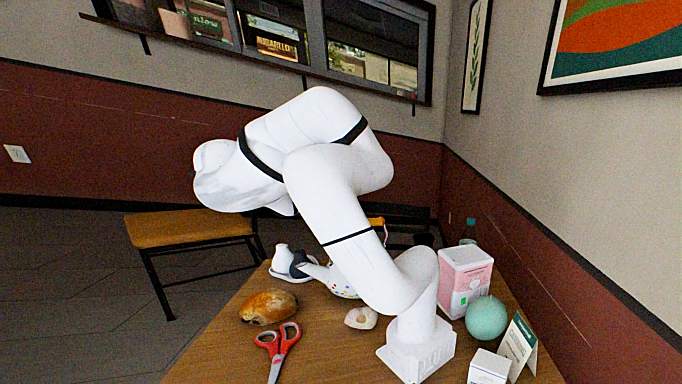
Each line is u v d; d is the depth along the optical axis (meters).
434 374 0.559
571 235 0.726
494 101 1.310
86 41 1.638
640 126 0.519
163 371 1.091
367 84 2.325
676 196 0.452
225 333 0.539
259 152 0.372
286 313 0.594
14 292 1.259
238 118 2.070
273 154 0.381
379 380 0.520
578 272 0.697
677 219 0.450
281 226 2.369
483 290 0.754
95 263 1.525
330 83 2.200
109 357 1.094
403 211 1.313
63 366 1.029
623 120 0.558
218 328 0.546
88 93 1.729
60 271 1.422
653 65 0.479
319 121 0.368
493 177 1.323
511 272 1.112
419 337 0.538
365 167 0.375
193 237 1.263
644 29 0.497
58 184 1.851
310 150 0.314
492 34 1.339
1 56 1.545
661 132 0.477
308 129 0.374
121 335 1.186
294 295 0.640
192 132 2.003
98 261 1.543
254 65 1.976
